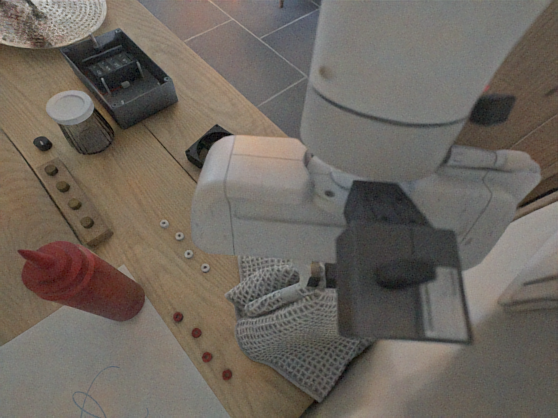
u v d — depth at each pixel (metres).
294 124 1.691
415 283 0.098
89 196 0.490
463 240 0.192
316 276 0.241
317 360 0.386
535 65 1.069
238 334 0.366
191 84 0.615
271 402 0.374
